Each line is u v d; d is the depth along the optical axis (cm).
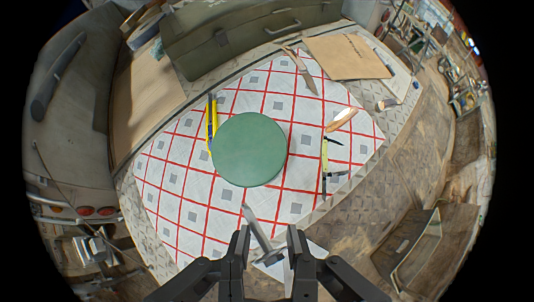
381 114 30.8
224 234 27.6
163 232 28.5
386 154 104.6
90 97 33.6
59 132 13.7
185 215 29.4
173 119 37.1
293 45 41.7
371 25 41.0
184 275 5.5
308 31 41.9
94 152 30.5
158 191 31.7
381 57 34.3
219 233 27.7
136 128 38.4
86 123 29.3
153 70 45.7
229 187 30.3
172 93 39.8
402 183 94.0
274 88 35.7
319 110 32.7
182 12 32.4
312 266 6.4
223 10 27.6
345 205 98.8
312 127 31.8
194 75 37.8
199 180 31.4
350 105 32.3
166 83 41.7
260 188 29.6
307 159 30.1
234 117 21.1
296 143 31.3
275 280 86.9
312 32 41.6
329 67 35.0
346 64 35.2
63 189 12.2
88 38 27.0
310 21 39.2
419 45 78.7
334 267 5.9
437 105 104.8
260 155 19.2
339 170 28.6
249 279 89.2
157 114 38.4
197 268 6.3
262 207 28.5
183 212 29.6
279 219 27.4
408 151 100.4
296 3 30.1
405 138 104.1
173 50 27.0
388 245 72.2
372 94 32.6
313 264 6.6
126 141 37.7
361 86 33.7
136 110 40.7
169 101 39.0
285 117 33.1
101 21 37.7
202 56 33.8
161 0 81.2
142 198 31.6
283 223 27.1
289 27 35.2
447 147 86.1
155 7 67.0
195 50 30.9
